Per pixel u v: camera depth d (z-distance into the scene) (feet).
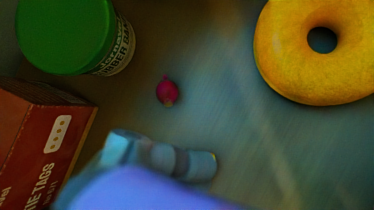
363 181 0.601
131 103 0.732
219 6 0.686
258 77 0.658
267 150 0.648
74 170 0.764
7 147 0.521
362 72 0.487
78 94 0.770
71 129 0.673
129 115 0.732
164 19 0.719
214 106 0.680
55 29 0.574
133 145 0.209
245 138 0.660
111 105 0.746
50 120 0.584
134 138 0.245
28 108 0.514
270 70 0.540
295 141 0.634
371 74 0.486
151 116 0.718
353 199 0.604
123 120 0.736
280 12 0.525
